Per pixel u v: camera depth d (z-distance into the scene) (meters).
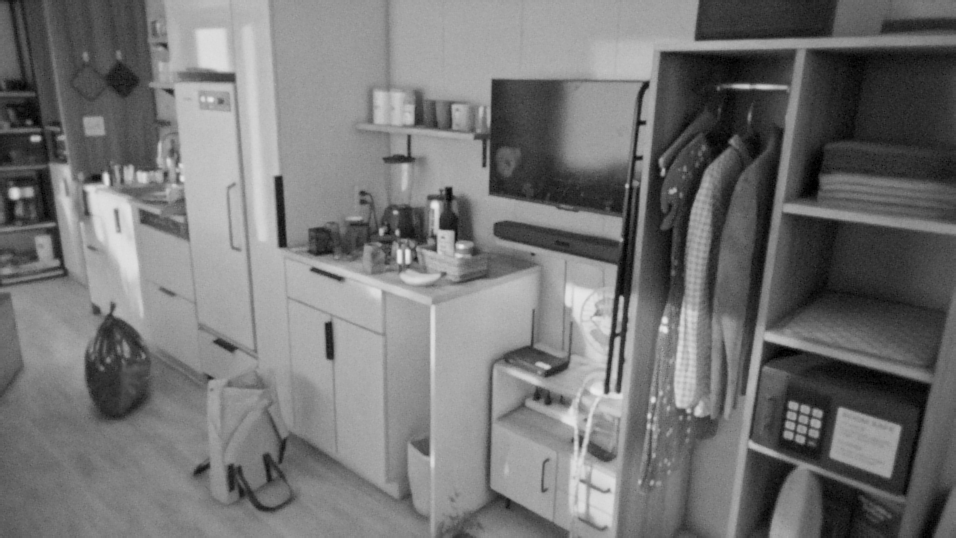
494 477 2.515
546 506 2.359
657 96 1.595
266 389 2.470
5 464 2.810
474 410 2.422
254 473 2.638
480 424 2.467
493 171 2.436
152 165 4.351
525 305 2.530
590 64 2.254
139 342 3.315
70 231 5.153
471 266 2.313
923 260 1.705
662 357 1.740
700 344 1.656
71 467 2.797
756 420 1.562
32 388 3.489
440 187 2.857
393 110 2.769
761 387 1.539
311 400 2.796
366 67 2.842
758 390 1.584
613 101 2.052
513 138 2.344
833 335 1.497
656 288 1.801
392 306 2.383
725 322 1.558
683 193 1.601
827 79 1.501
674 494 2.213
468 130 2.563
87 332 4.257
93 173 4.194
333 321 2.569
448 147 2.780
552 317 2.574
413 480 2.505
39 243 5.278
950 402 1.521
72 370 3.709
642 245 1.691
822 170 1.503
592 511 2.218
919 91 1.643
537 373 2.299
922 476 1.358
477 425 2.454
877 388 1.435
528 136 2.298
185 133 3.095
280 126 2.597
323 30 2.653
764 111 1.896
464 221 2.799
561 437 2.334
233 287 3.064
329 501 2.604
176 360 3.749
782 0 1.442
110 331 3.196
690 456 2.255
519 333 2.537
